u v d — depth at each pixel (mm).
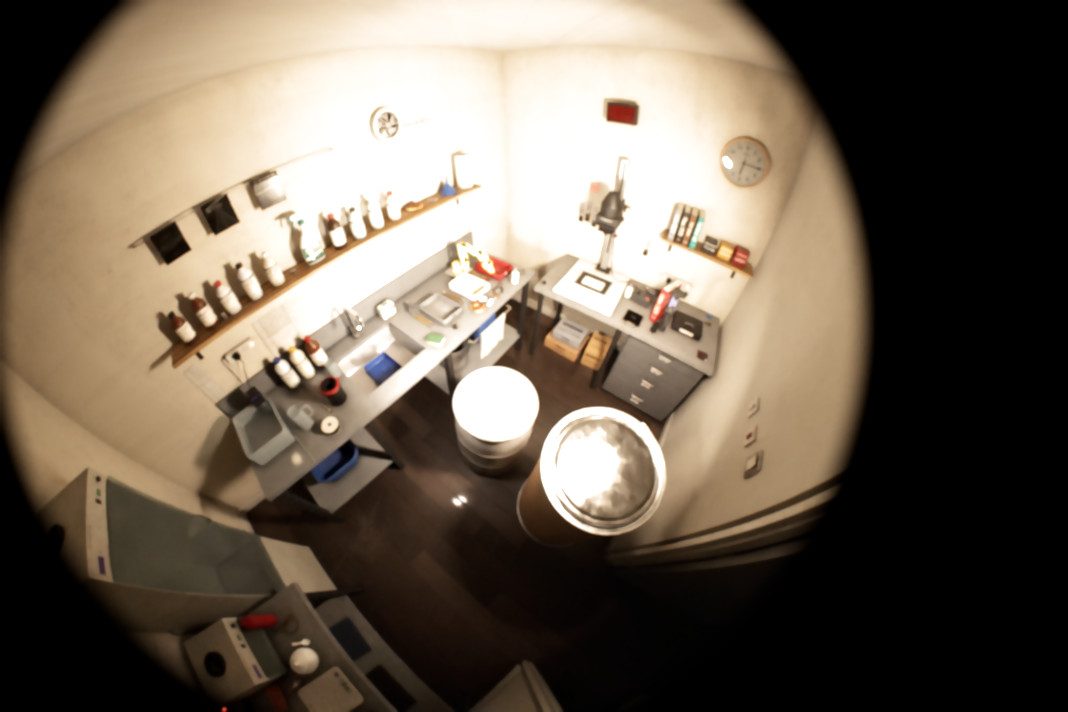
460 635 1080
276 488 1095
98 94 318
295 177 1173
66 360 655
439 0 565
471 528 1583
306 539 1596
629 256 1895
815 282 513
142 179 707
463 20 793
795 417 439
